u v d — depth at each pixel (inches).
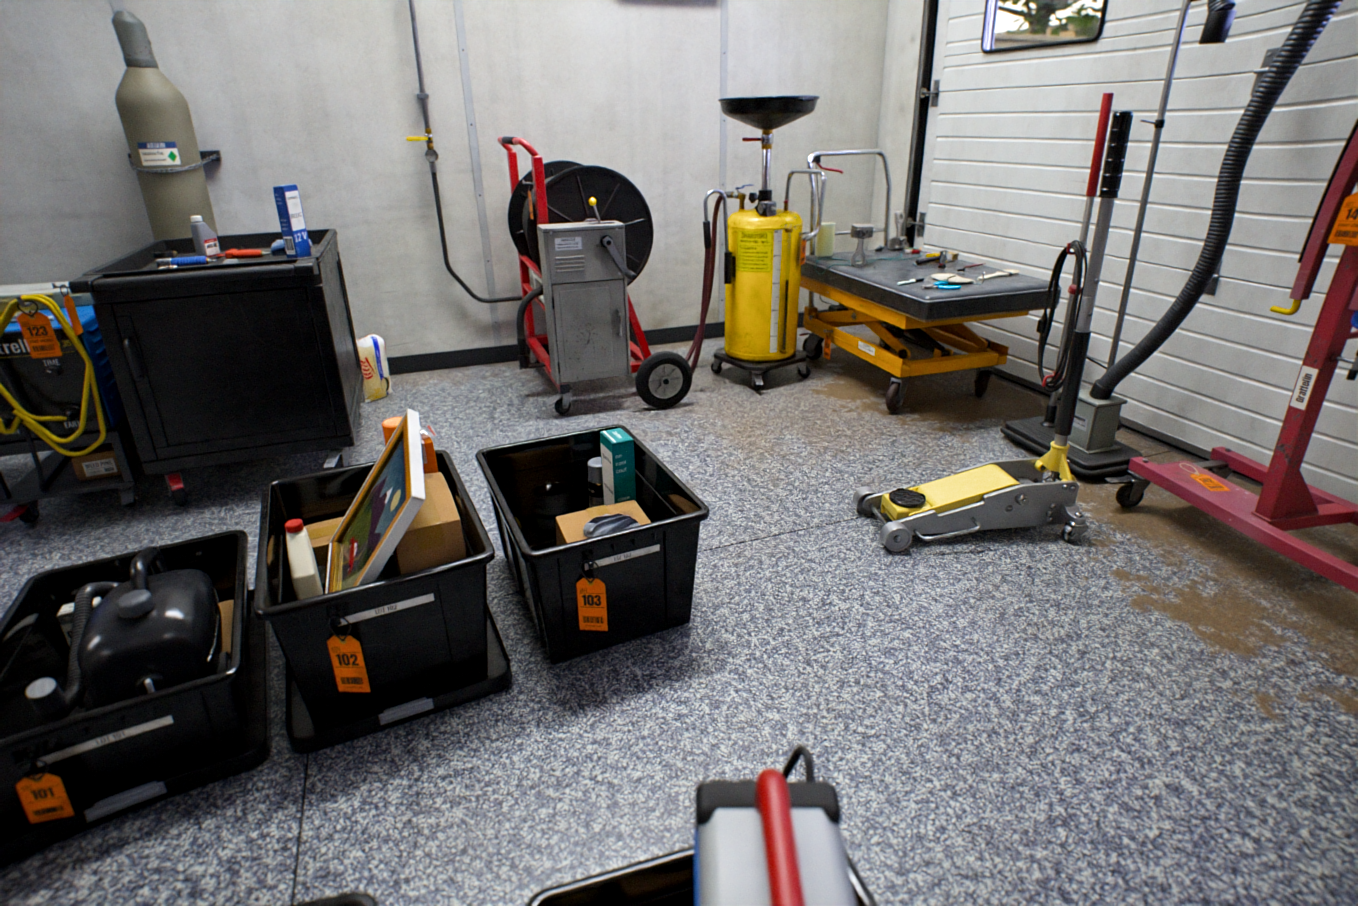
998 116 122.85
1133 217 102.83
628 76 135.11
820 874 28.10
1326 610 68.45
